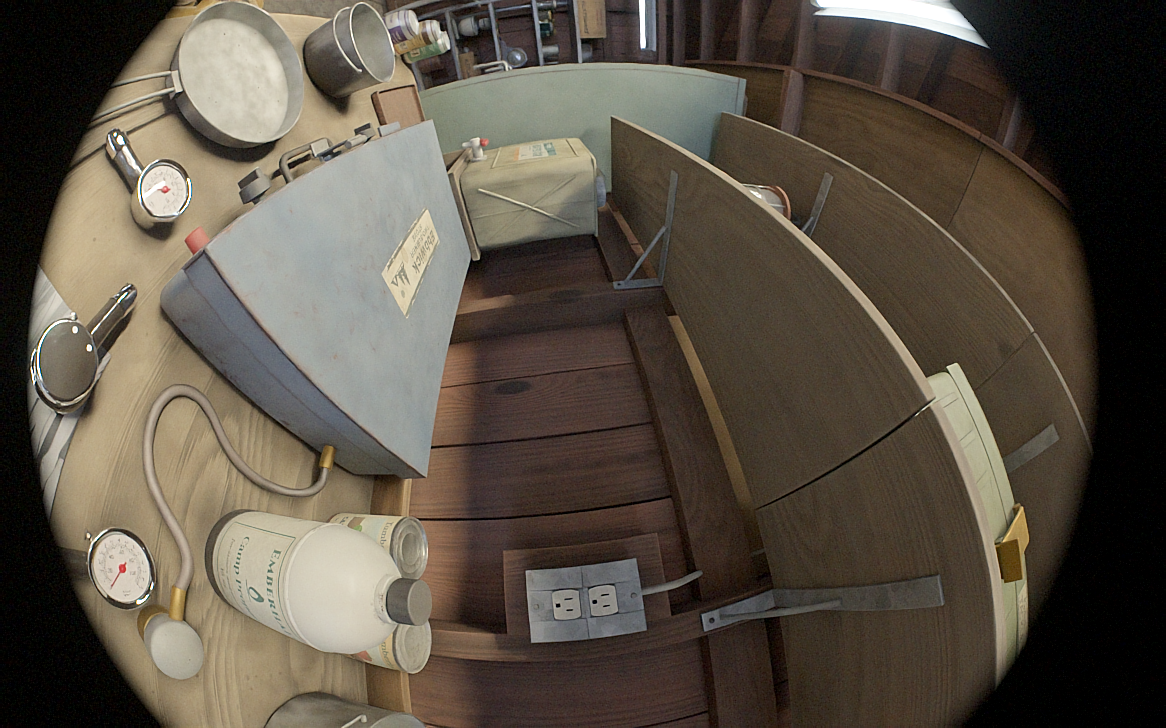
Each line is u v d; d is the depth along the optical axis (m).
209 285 0.096
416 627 0.238
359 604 0.120
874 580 0.125
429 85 1.907
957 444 0.082
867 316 0.151
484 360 0.653
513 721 0.247
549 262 0.859
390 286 0.299
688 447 0.449
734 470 0.451
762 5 0.942
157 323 0.094
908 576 0.093
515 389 0.599
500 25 1.682
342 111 0.295
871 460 0.153
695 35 1.750
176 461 0.103
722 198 0.316
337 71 0.209
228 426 0.165
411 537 0.292
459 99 0.634
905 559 0.101
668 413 0.488
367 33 0.224
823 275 0.190
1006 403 0.115
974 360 0.174
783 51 1.001
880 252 0.330
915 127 0.248
